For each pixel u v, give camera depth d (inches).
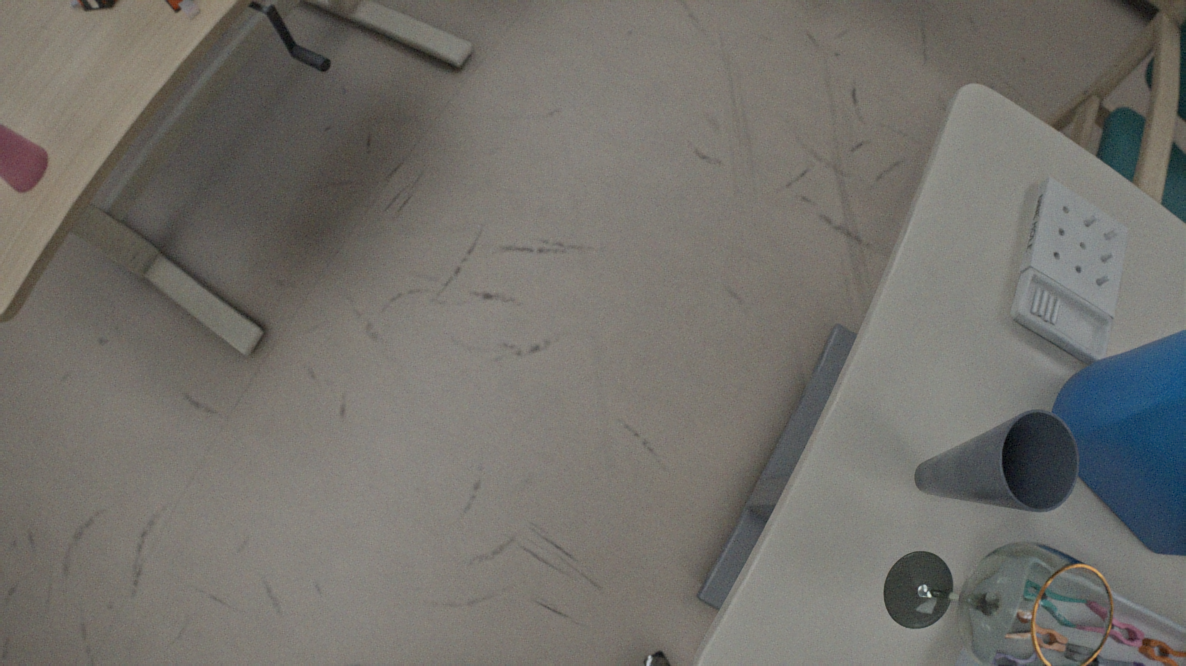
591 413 55.02
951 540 22.16
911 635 21.16
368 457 53.79
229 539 51.42
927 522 22.39
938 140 27.56
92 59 31.71
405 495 52.90
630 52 65.72
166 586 49.93
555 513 52.60
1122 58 42.97
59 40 32.35
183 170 62.04
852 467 23.04
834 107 64.02
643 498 52.97
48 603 48.67
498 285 58.27
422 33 64.53
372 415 54.84
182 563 50.62
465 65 65.27
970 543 22.10
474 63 65.33
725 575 49.47
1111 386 19.53
